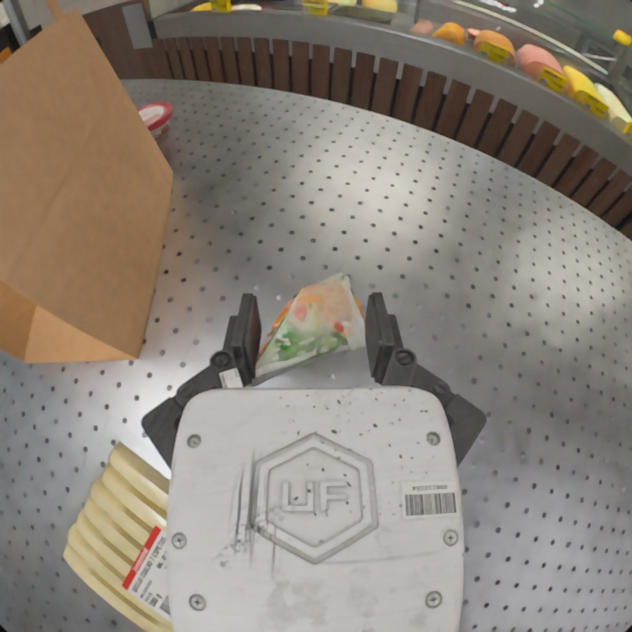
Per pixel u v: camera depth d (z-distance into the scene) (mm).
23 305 218
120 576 173
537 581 186
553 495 223
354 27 576
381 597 63
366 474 91
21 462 220
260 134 413
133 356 267
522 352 288
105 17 709
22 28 697
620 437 241
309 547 74
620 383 268
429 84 635
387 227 343
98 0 972
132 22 727
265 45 697
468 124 680
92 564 171
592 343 289
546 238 350
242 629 56
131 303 264
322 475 91
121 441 242
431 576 67
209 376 141
